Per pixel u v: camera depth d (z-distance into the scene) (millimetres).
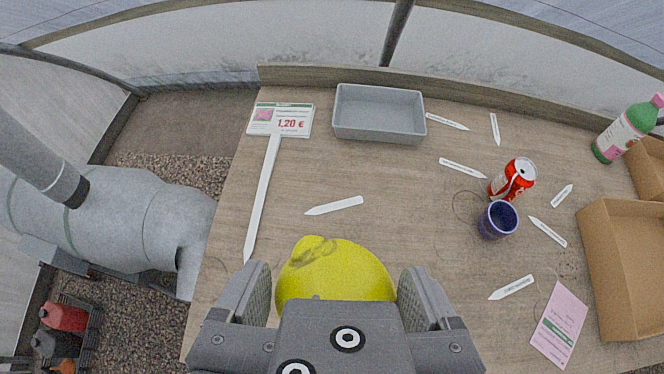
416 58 1264
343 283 131
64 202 630
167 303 1203
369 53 1271
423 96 660
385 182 542
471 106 650
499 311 409
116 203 700
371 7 840
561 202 508
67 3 590
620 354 333
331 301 69
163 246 703
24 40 794
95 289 1216
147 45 1167
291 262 150
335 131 574
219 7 850
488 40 923
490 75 1278
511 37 831
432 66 1310
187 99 1929
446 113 635
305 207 518
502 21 708
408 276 132
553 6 536
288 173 556
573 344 360
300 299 69
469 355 71
